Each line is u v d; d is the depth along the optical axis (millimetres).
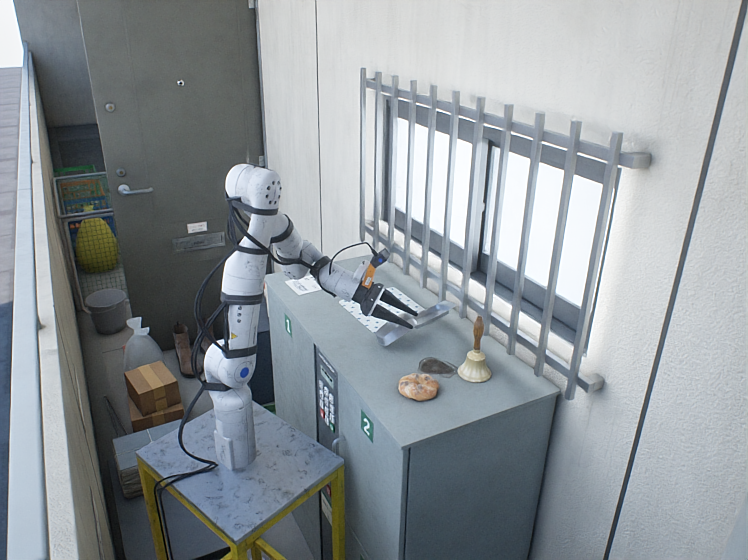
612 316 1281
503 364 1543
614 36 1144
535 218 1544
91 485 1680
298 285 1933
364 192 2120
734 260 1016
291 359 1905
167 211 3128
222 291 1371
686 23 1011
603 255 1285
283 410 2121
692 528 1195
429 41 1687
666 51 1054
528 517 1622
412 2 1724
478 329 1438
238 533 1341
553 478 1561
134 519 2273
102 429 2826
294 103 2699
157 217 3117
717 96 988
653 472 1259
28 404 1115
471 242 1601
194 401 1433
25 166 2573
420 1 1688
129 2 2687
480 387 1454
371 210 2213
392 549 1451
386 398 1412
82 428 1844
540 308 1584
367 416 1425
